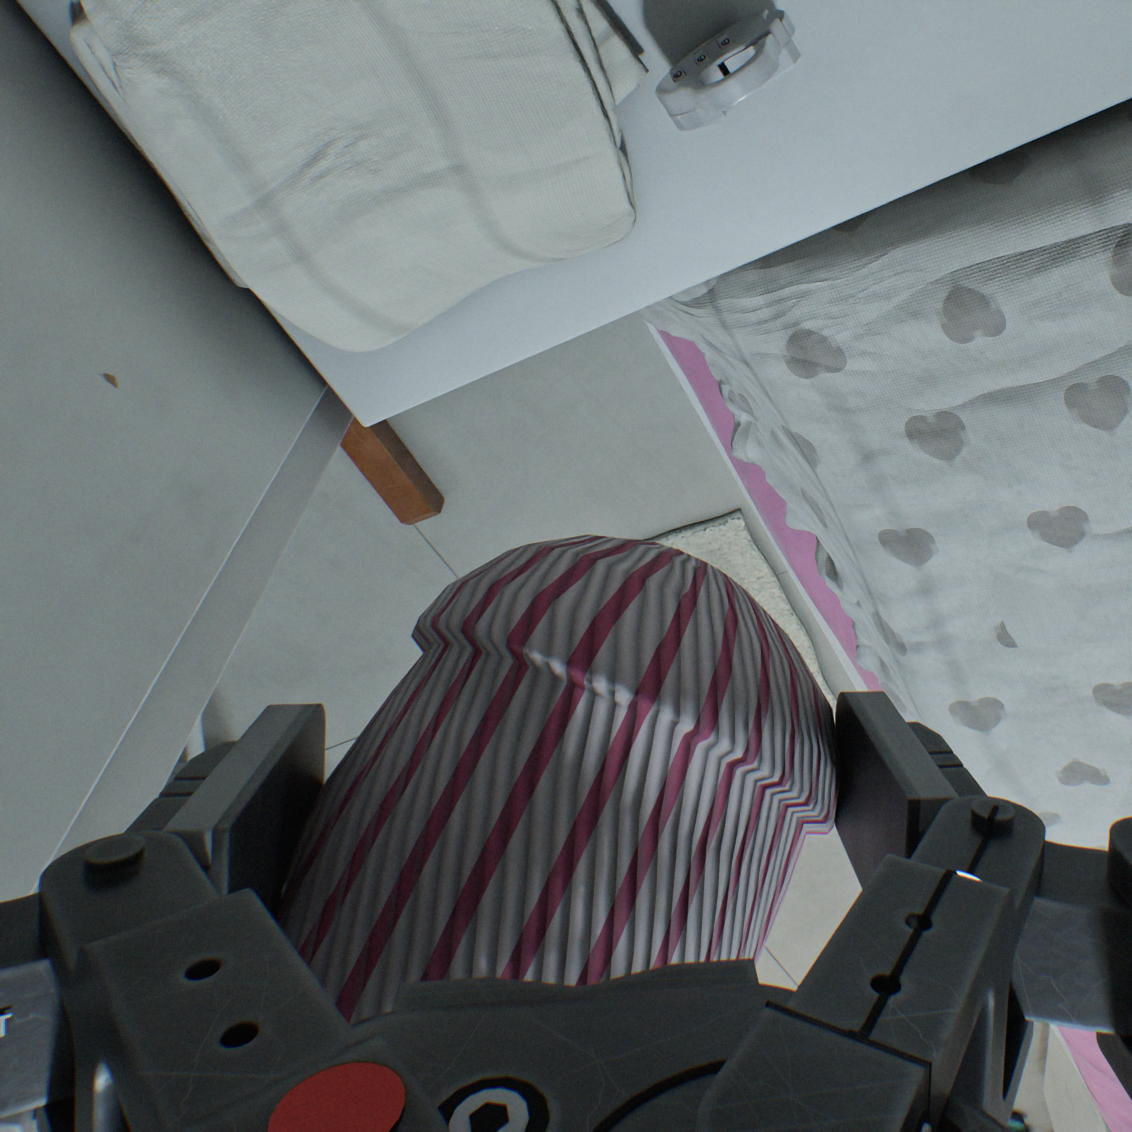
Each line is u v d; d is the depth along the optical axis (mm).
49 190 279
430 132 302
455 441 1361
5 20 289
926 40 322
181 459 286
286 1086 61
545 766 124
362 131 301
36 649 221
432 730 129
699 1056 76
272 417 333
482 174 309
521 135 305
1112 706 416
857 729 142
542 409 1348
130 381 279
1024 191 347
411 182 308
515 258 333
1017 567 390
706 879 128
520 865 120
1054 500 367
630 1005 82
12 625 218
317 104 297
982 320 351
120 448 266
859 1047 67
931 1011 74
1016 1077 102
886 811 127
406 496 1347
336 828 126
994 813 111
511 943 117
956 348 357
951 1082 73
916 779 124
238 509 300
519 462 1389
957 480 375
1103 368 344
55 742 217
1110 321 339
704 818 129
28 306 256
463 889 118
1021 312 346
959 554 393
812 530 480
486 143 304
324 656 1540
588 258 350
